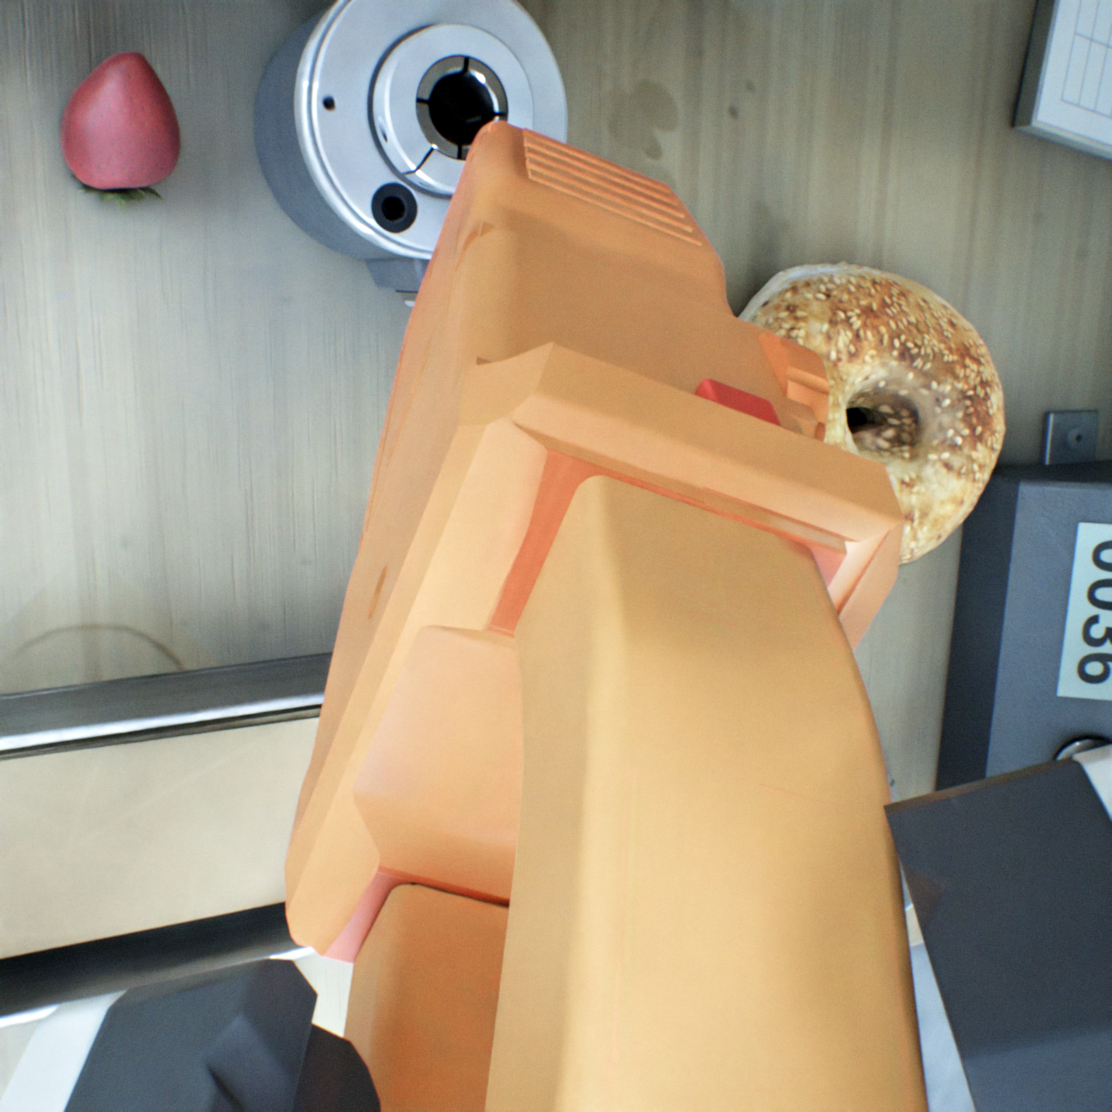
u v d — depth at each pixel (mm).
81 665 274
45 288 253
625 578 68
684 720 60
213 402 274
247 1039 63
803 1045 52
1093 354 402
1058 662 379
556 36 291
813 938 55
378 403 292
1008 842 53
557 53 292
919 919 56
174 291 265
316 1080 69
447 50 225
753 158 324
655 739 59
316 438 287
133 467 270
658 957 52
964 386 333
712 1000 51
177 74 255
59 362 257
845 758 63
